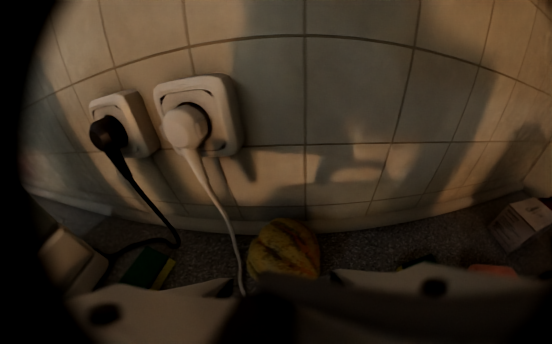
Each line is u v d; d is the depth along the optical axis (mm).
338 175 197
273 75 130
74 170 166
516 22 92
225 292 67
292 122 155
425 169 205
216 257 200
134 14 83
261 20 105
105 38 86
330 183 204
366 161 188
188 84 106
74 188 193
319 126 160
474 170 221
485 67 126
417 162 196
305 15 106
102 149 102
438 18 104
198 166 127
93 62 93
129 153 133
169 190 199
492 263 156
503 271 125
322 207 231
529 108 156
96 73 100
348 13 106
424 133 171
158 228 224
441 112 157
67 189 195
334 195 217
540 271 112
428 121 163
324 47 120
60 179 177
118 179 183
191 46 109
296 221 192
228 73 125
